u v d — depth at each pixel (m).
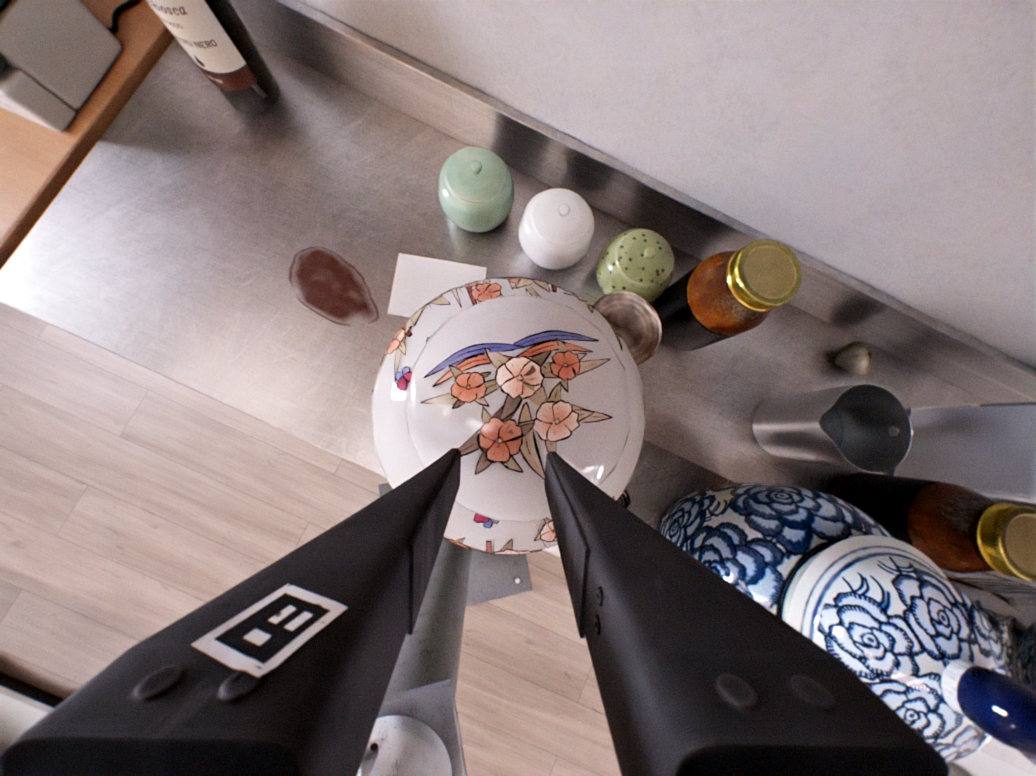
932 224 0.348
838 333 0.522
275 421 0.436
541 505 0.177
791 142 0.335
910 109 0.277
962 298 0.408
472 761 1.208
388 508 0.094
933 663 0.207
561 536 0.112
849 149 0.320
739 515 0.307
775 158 0.355
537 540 0.232
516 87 0.405
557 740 1.240
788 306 0.520
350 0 0.395
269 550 1.230
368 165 0.487
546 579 1.302
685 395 0.489
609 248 0.439
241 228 0.461
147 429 1.241
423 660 0.520
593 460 0.179
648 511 0.462
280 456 1.270
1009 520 0.329
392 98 0.483
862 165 0.327
